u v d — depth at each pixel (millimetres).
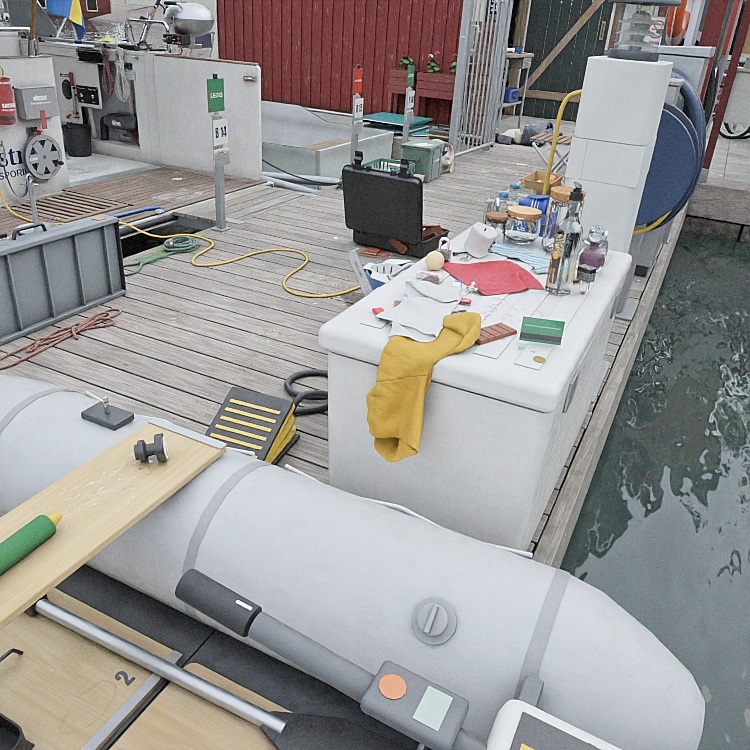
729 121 5919
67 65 5278
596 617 1066
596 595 1122
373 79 8295
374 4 7912
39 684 1241
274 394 2270
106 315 2720
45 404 1495
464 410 1359
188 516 1259
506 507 1414
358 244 3795
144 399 2188
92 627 1325
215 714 1213
